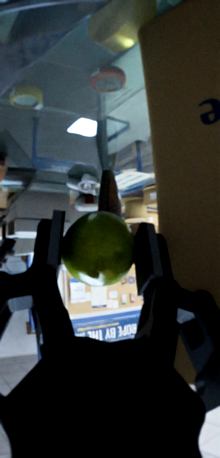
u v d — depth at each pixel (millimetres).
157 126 188
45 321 107
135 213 3199
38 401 91
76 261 153
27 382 95
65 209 878
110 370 105
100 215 161
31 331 6914
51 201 856
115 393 99
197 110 166
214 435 2717
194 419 96
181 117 175
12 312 132
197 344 140
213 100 157
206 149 161
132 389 101
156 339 112
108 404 96
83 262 151
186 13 169
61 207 872
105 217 159
